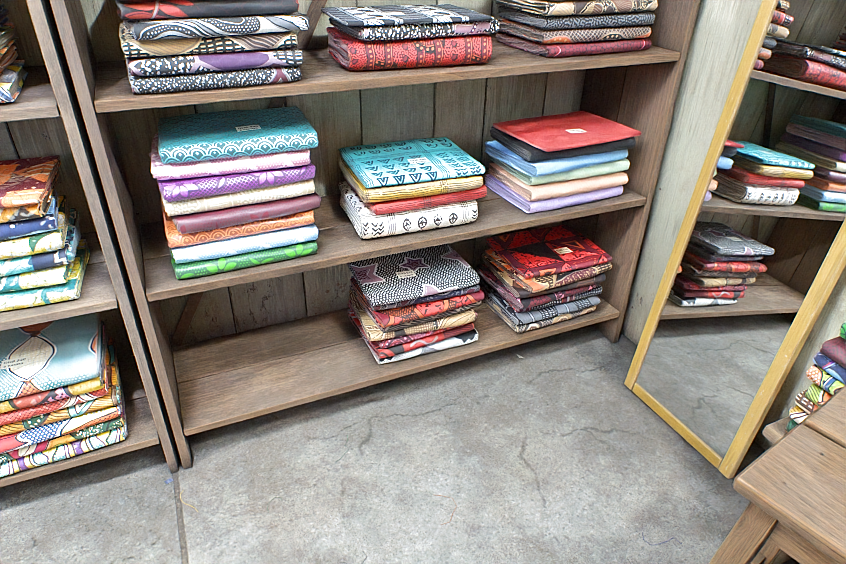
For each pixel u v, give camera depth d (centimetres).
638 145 153.4
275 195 115.1
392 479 135.1
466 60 117.7
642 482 135.3
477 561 118.1
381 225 129.4
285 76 103.4
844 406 78.2
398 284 142.2
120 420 126.0
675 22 135.2
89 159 98.9
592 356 174.4
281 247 122.0
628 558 119.1
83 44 99.1
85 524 124.2
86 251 122.4
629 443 145.4
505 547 120.8
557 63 123.6
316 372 148.3
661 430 149.3
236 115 121.3
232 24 95.2
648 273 166.7
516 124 148.4
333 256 125.3
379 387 161.6
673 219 154.3
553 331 165.3
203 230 111.8
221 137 109.2
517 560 118.4
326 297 170.1
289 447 142.9
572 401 157.9
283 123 117.4
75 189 129.7
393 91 148.1
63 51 96.4
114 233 111.8
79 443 123.7
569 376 166.6
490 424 150.3
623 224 164.6
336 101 143.3
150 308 117.3
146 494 130.9
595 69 162.4
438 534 123.2
